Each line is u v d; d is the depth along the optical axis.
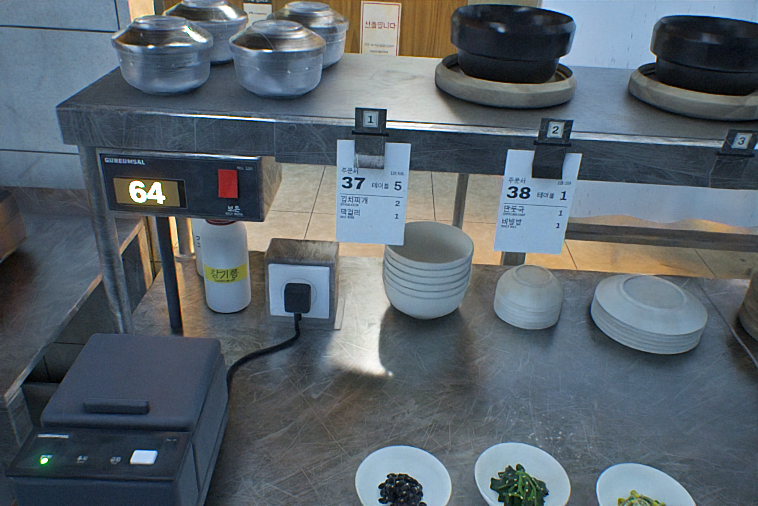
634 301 0.944
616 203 1.154
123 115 0.675
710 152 0.665
